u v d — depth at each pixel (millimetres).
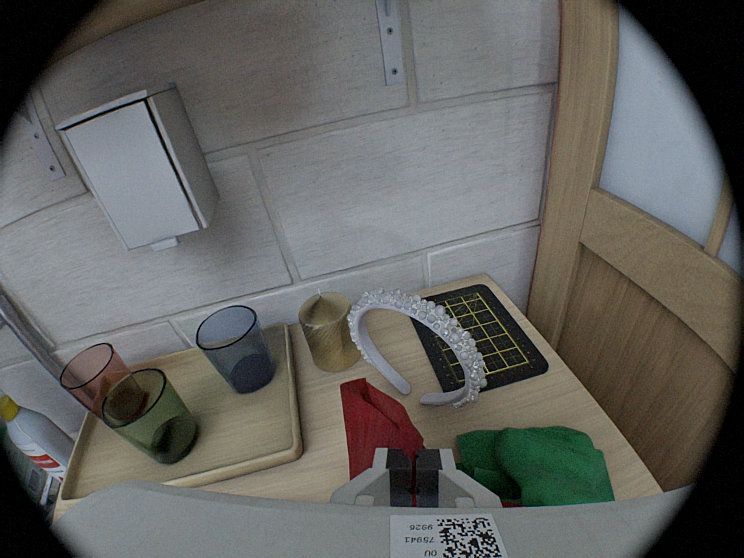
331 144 397
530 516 78
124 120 260
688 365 287
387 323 492
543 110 418
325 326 391
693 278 257
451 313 482
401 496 120
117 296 453
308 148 395
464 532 75
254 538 76
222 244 442
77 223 384
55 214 372
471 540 72
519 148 444
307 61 341
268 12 307
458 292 515
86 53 287
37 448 435
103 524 77
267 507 88
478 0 331
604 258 365
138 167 285
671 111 243
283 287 506
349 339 419
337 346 412
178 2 260
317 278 508
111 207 299
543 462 263
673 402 312
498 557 66
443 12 334
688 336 283
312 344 417
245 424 393
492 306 479
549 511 79
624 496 263
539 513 79
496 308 474
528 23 352
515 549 68
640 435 370
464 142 426
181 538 75
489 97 401
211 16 299
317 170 412
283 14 311
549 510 79
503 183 470
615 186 336
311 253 476
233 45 319
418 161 429
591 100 317
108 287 443
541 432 303
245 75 337
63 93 302
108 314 467
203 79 331
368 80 363
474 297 500
